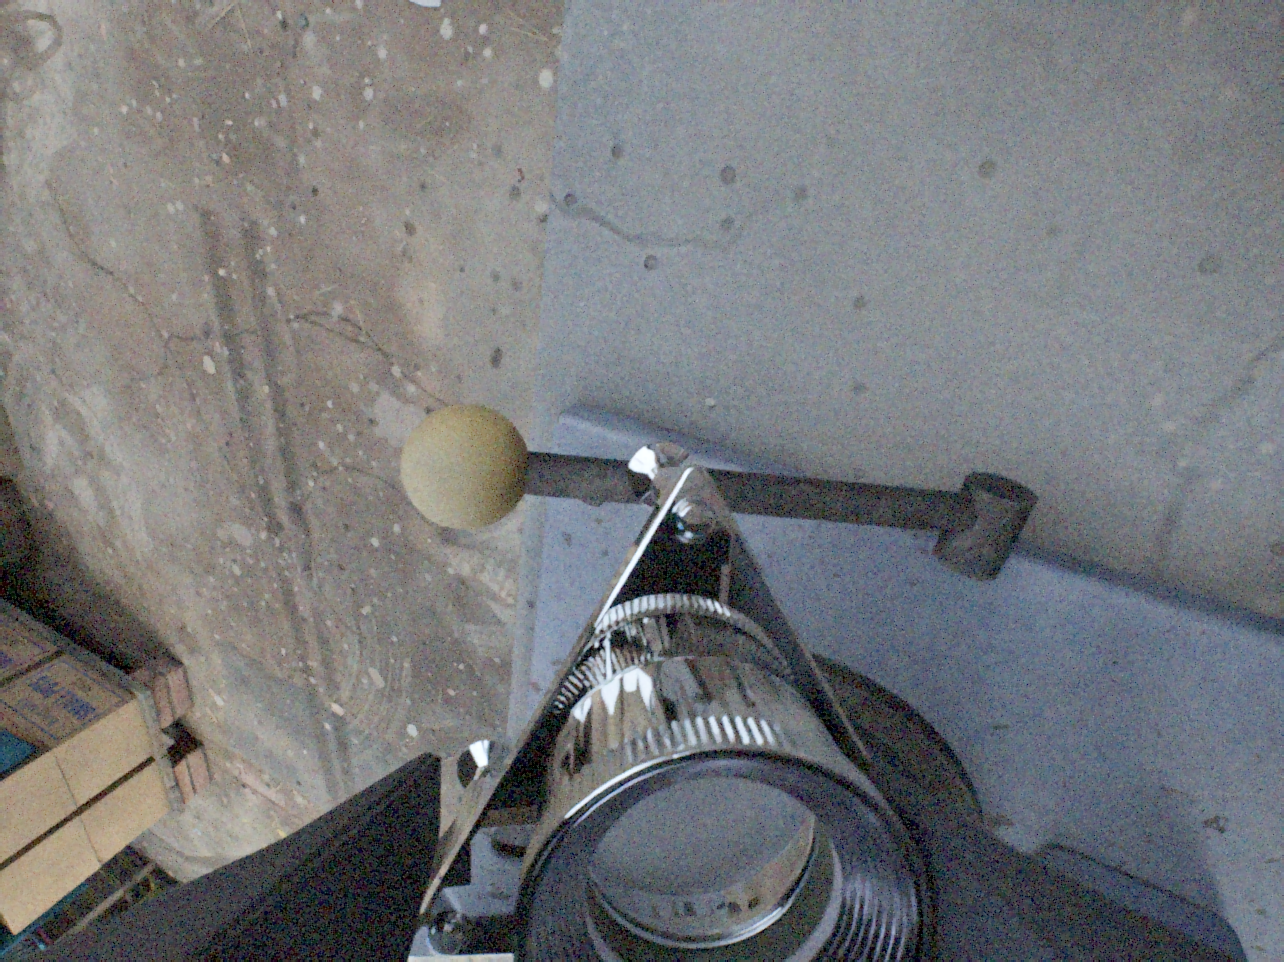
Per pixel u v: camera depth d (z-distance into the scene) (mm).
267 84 1246
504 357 1253
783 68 165
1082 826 192
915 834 71
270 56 1219
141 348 1747
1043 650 177
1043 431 171
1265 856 173
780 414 200
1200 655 161
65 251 1726
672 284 199
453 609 1608
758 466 200
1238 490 158
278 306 1462
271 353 1533
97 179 1561
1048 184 151
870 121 161
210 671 2314
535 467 139
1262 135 134
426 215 1206
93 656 2341
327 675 1983
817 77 163
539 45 1002
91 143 1521
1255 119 133
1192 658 162
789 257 181
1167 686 167
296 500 1708
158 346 1712
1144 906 180
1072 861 189
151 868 3444
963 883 61
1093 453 168
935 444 184
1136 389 159
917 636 191
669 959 77
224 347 1598
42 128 1574
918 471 189
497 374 1276
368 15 1103
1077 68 142
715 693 73
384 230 1260
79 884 2286
